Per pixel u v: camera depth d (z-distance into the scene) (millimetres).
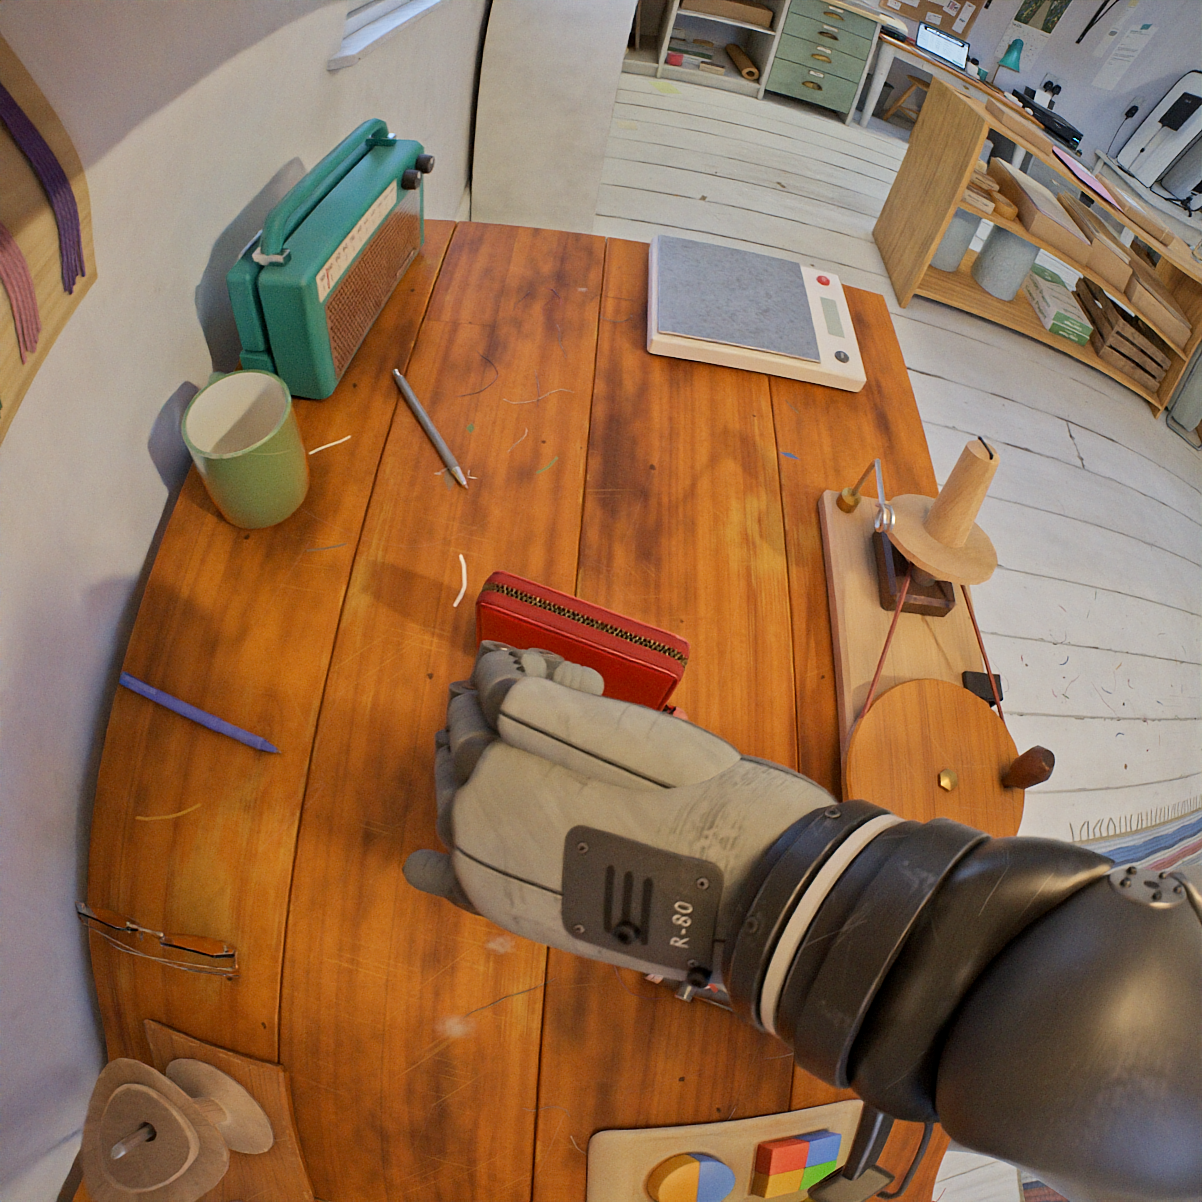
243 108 434
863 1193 134
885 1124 141
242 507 487
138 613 475
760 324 653
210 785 431
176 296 474
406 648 495
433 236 702
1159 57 2118
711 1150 352
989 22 2091
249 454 444
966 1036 105
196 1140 204
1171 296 1637
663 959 169
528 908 186
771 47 2333
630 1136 351
